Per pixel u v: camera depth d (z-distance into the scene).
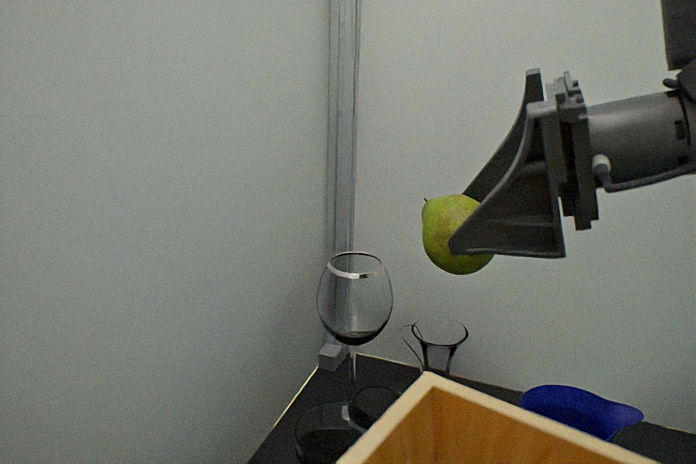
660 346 0.762
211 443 0.627
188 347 0.556
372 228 0.849
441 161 0.780
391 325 0.893
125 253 0.453
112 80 0.413
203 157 0.530
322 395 0.835
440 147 0.774
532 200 0.404
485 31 0.707
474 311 0.837
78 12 0.377
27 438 0.394
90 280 0.423
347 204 0.817
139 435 0.507
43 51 0.358
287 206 0.709
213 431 0.627
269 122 0.634
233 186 0.585
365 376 0.878
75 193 0.398
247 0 0.557
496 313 0.826
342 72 0.761
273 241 0.688
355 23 0.737
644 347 0.770
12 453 0.384
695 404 0.772
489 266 0.806
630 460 0.272
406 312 0.876
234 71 0.555
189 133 0.505
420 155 0.787
